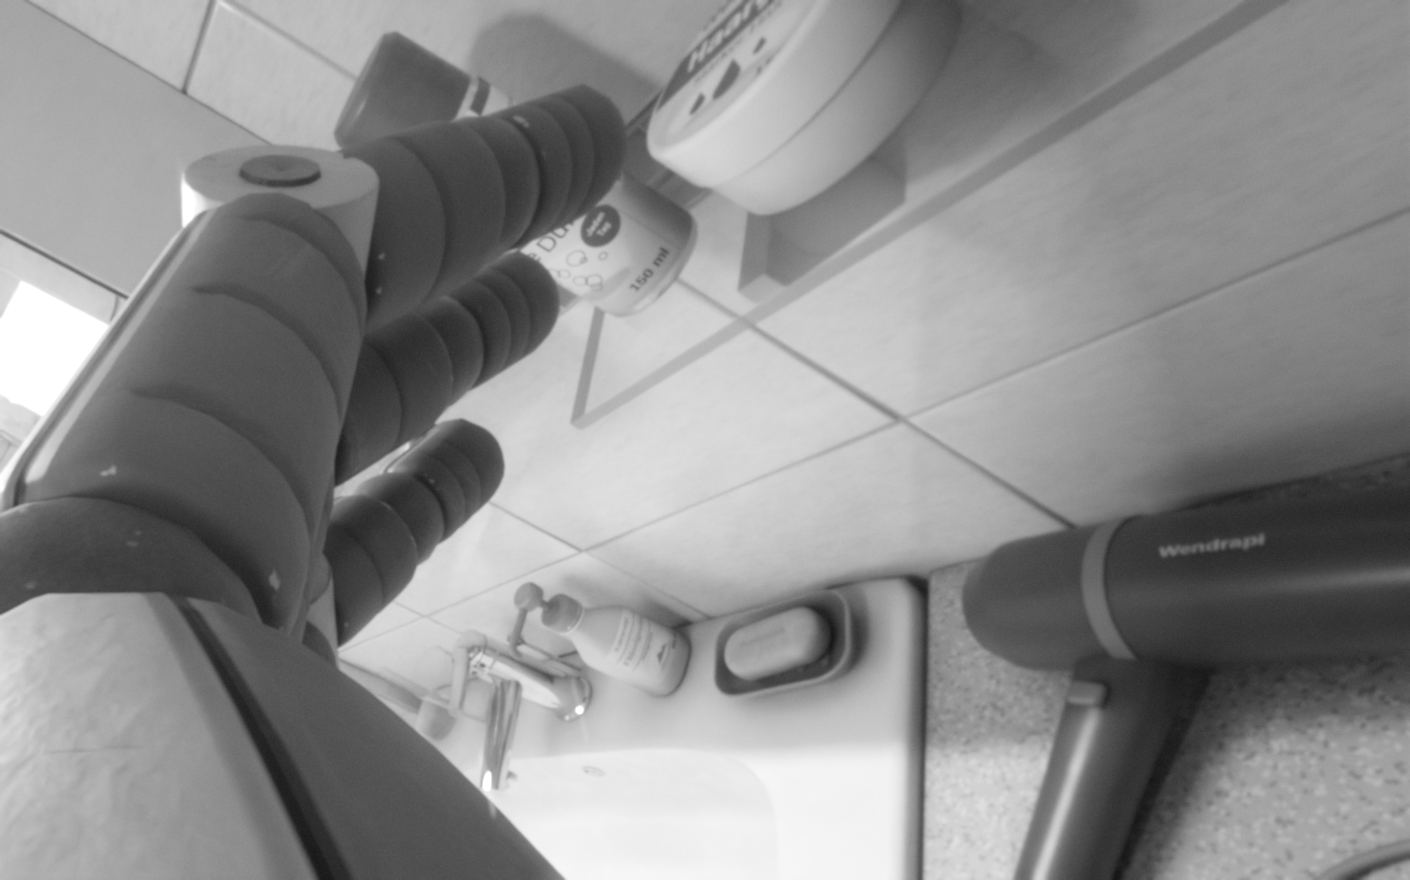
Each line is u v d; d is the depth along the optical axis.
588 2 0.327
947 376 0.425
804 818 0.561
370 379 0.091
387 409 0.092
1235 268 0.335
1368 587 0.326
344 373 0.054
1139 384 0.394
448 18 0.349
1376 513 0.329
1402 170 0.290
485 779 0.779
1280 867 0.362
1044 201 0.336
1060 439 0.436
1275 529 0.353
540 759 0.861
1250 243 0.325
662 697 0.729
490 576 0.788
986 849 0.466
